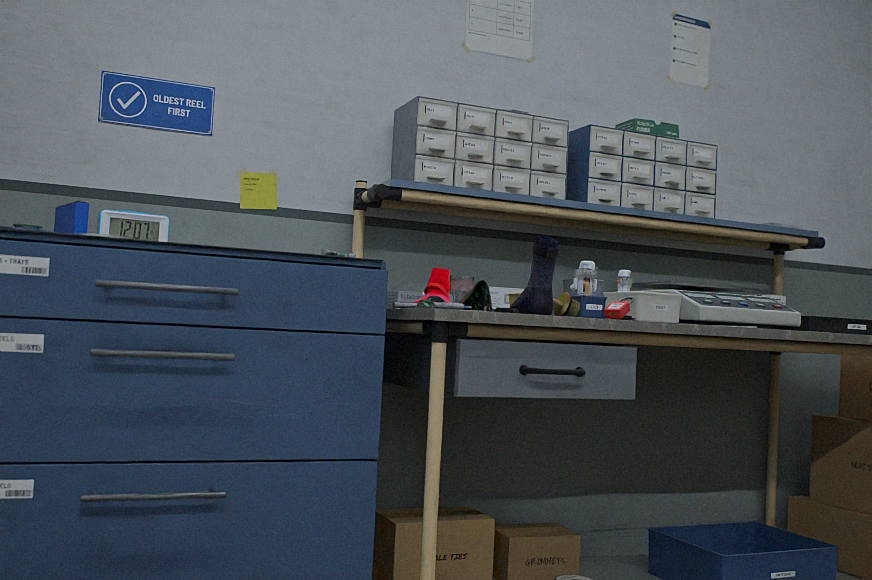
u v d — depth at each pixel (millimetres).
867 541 2370
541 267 1721
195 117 2046
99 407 1470
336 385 1635
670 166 2340
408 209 2200
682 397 2583
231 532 1552
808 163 2805
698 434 2603
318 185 2161
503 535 2122
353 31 2207
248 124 2097
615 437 2487
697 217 2351
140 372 1498
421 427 2253
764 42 2745
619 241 2509
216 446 1545
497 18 2369
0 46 1888
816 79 2828
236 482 1557
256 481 1571
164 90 2019
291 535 1594
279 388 1592
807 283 2790
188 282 1533
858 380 2511
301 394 1608
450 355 1678
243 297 1571
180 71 2037
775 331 1903
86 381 1463
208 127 2057
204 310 1543
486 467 2323
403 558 1968
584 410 2448
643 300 1836
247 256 1595
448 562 2014
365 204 2120
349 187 2193
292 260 1629
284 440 1593
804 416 2771
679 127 2604
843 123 2871
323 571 1616
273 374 1588
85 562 1455
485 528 2055
